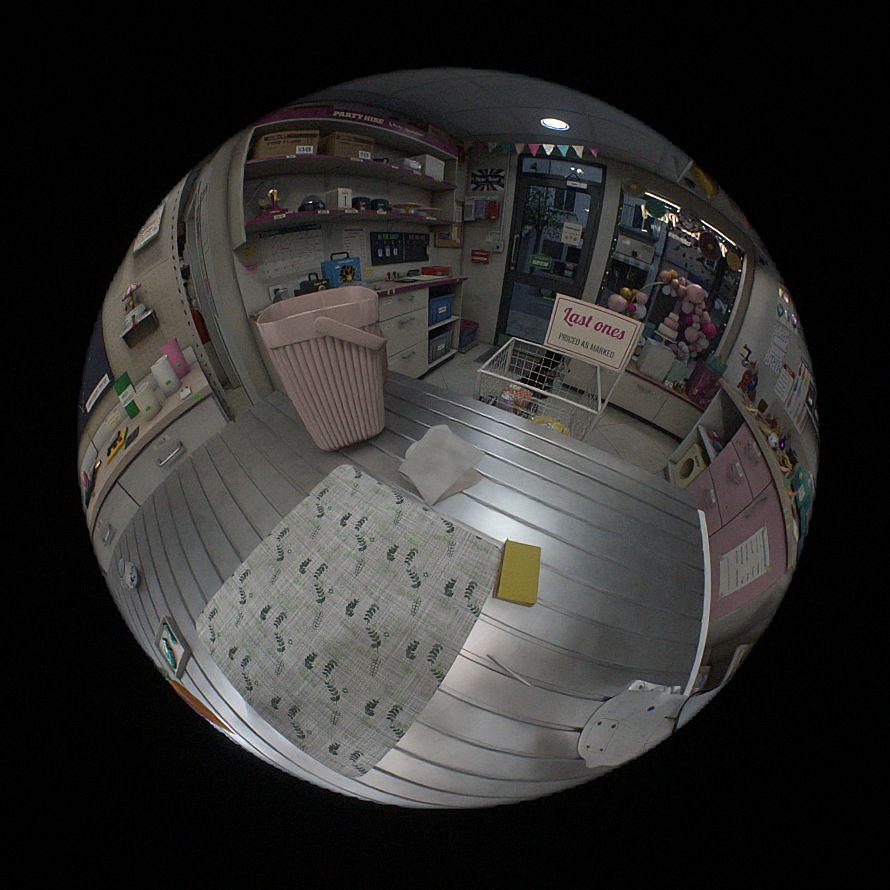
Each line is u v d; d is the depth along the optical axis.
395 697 0.189
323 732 0.125
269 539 0.327
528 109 0.483
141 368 0.384
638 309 1.658
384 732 0.146
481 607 0.288
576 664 0.216
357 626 0.256
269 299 1.012
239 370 1.283
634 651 0.210
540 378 1.454
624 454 1.600
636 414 1.945
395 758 0.113
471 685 0.208
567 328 0.540
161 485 0.346
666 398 1.625
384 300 1.313
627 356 0.494
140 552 0.202
